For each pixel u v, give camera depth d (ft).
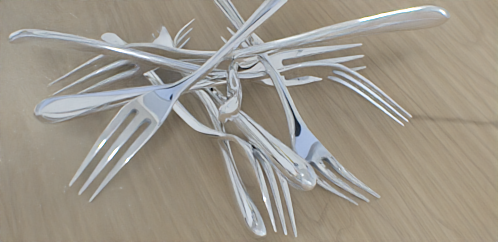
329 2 2.817
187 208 2.176
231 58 2.356
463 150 2.361
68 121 2.189
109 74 2.523
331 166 2.299
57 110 2.168
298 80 2.515
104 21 2.699
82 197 2.187
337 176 2.275
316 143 2.314
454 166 2.317
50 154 2.288
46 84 2.482
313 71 2.394
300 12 2.772
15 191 2.192
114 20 2.704
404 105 2.481
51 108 2.160
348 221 2.168
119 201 2.183
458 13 2.806
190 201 2.193
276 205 2.137
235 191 2.163
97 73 2.423
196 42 2.643
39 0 2.763
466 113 2.468
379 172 2.291
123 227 2.125
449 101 2.501
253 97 2.478
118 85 2.491
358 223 2.164
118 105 2.245
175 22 2.709
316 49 2.526
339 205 2.204
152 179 2.241
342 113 2.446
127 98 2.253
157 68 2.432
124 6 2.757
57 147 2.307
